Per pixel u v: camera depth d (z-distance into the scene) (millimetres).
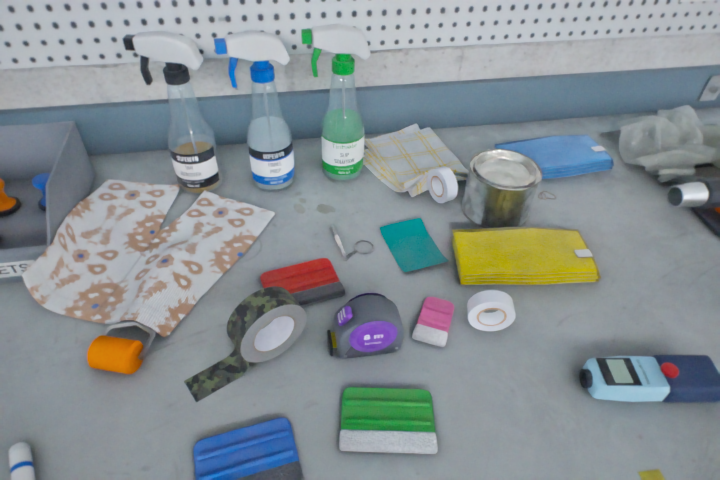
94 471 501
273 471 497
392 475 507
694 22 948
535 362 609
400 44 869
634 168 914
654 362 581
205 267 690
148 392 565
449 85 935
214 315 646
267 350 586
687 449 535
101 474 500
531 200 760
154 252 711
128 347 563
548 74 984
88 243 726
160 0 752
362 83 922
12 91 816
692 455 531
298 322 591
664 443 539
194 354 603
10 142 788
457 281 701
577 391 582
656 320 661
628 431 548
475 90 952
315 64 742
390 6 822
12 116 822
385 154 909
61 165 719
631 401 569
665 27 944
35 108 831
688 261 743
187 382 575
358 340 576
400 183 828
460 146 951
